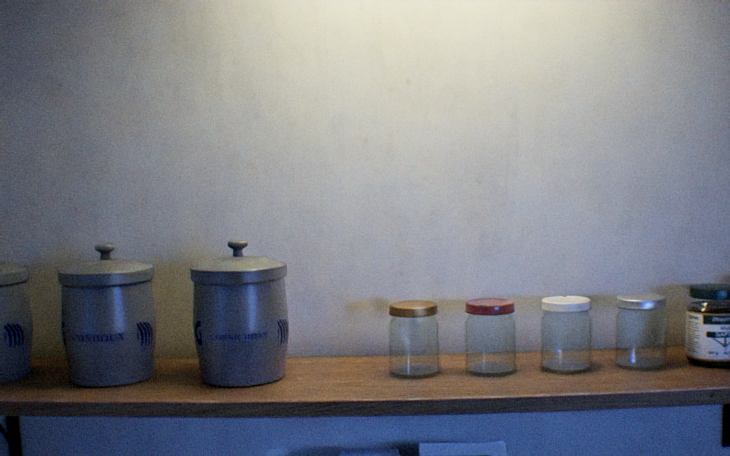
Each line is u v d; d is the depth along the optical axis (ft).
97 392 3.442
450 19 3.938
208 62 4.015
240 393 3.391
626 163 3.937
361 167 4.008
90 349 3.490
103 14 4.027
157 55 4.026
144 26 4.020
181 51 4.018
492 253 4.001
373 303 4.048
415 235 4.015
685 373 3.418
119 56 4.037
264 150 4.028
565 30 3.912
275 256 4.059
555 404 3.208
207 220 4.066
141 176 4.070
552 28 3.914
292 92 4.002
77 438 4.179
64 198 4.099
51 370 3.872
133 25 4.023
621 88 3.915
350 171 4.012
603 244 3.968
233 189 4.049
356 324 4.059
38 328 4.151
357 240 4.032
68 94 4.063
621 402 3.193
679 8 3.874
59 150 4.084
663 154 3.924
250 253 4.065
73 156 4.082
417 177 3.996
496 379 3.485
